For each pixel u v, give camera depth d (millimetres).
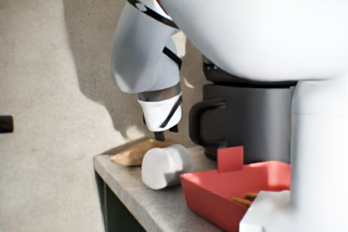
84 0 1011
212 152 929
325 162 366
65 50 1006
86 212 1061
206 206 587
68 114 1023
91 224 1069
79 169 1045
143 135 1096
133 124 1083
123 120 1073
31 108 991
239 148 694
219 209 556
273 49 308
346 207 364
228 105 857
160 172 740
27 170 1001
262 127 786
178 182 766
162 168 736
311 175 375
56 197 1031
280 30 305
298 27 310
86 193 1057
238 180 697
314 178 373
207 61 894
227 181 688
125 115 1074
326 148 365
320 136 366
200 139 847
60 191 1033
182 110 1128
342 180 363
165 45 674
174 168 731
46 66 995
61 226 1042
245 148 813
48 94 1002
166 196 714
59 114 1015
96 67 1036
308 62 329
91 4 1018
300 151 384
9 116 969
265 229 371
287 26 306
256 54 310
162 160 735
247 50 310
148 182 759
